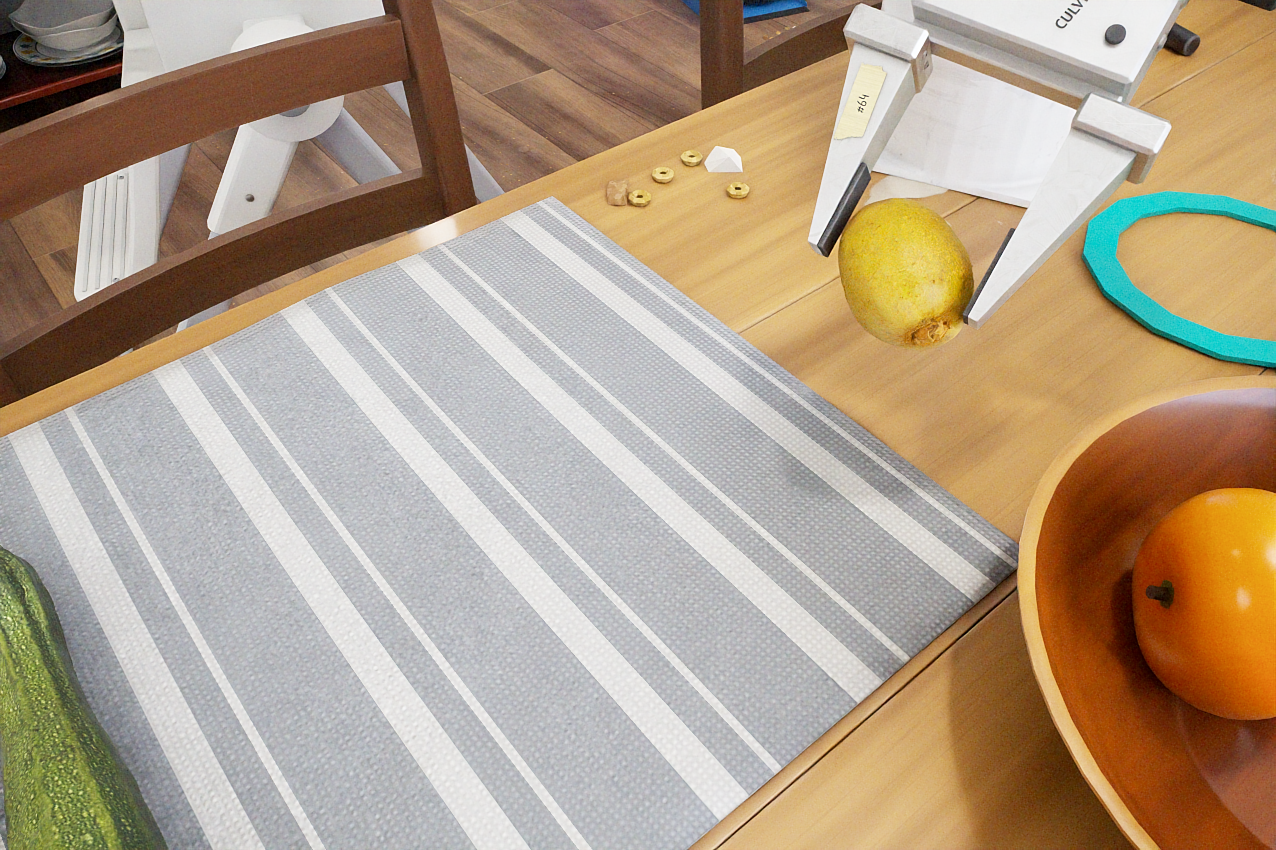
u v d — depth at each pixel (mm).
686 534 375
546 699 327
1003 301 327
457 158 788
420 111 758
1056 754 316
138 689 330
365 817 299
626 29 2379
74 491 388
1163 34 312
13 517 379
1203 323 465
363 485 393
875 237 326
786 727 320
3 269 1722
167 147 670
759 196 538
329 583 360
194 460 400
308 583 360
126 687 330
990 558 366
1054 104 504
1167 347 453
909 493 388
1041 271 492
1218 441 352
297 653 340
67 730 288
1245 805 295
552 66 2245
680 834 296
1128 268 494
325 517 381
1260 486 356
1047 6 309
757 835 299
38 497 386
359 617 350
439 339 452
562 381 434
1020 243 313
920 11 327
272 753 314
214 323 464
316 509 384
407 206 796
